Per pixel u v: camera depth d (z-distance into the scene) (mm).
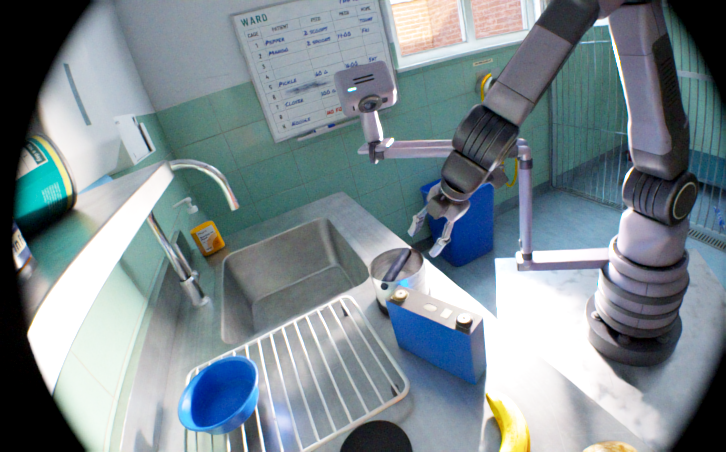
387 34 1707
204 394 489
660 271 502
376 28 1676
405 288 511
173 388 570
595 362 618
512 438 349
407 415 437
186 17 1321
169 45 1335
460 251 2057
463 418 414
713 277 690
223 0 1357
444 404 439
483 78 2028
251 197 1743
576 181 2749
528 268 658
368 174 1983
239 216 1752
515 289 861
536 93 328
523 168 544
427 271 710
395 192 2110
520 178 602
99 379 427
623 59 388
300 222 1110
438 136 2093
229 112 1549
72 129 390
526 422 387
